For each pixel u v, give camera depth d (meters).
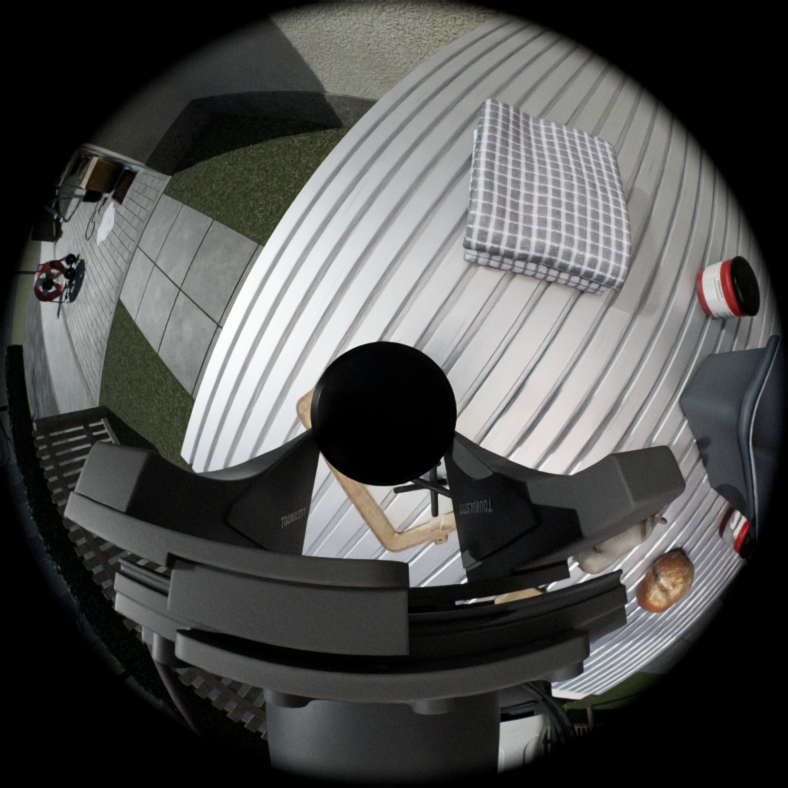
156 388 1.633
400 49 0.433
